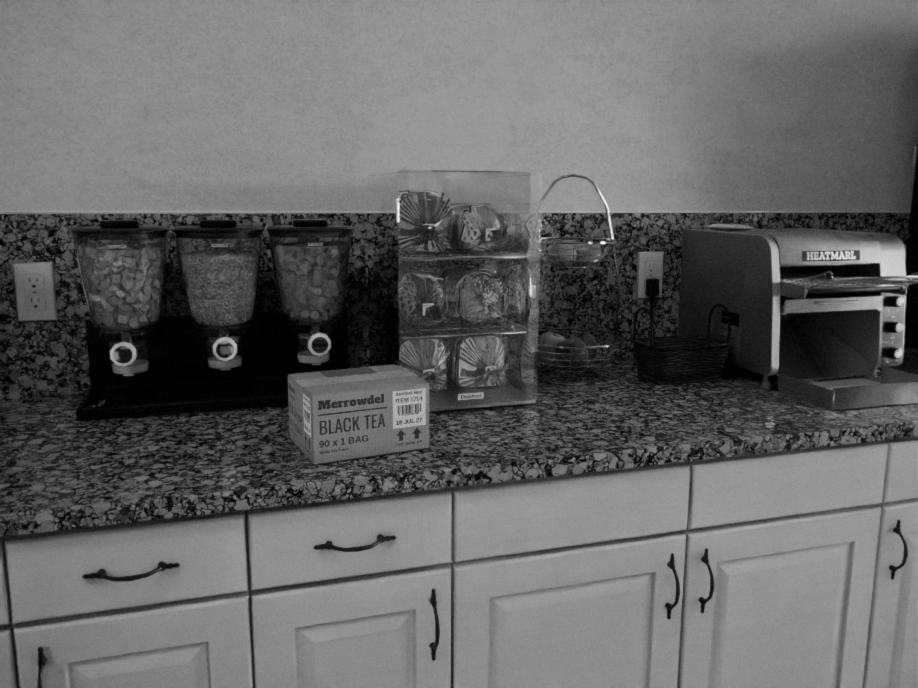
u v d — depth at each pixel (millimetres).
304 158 1653
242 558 1115
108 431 1340
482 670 1267
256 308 1658
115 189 1555
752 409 1504
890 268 1706
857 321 1765
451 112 1730
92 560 1054
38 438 1300
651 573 1342
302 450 1230
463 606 1236
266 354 1654
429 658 1234
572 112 1815
